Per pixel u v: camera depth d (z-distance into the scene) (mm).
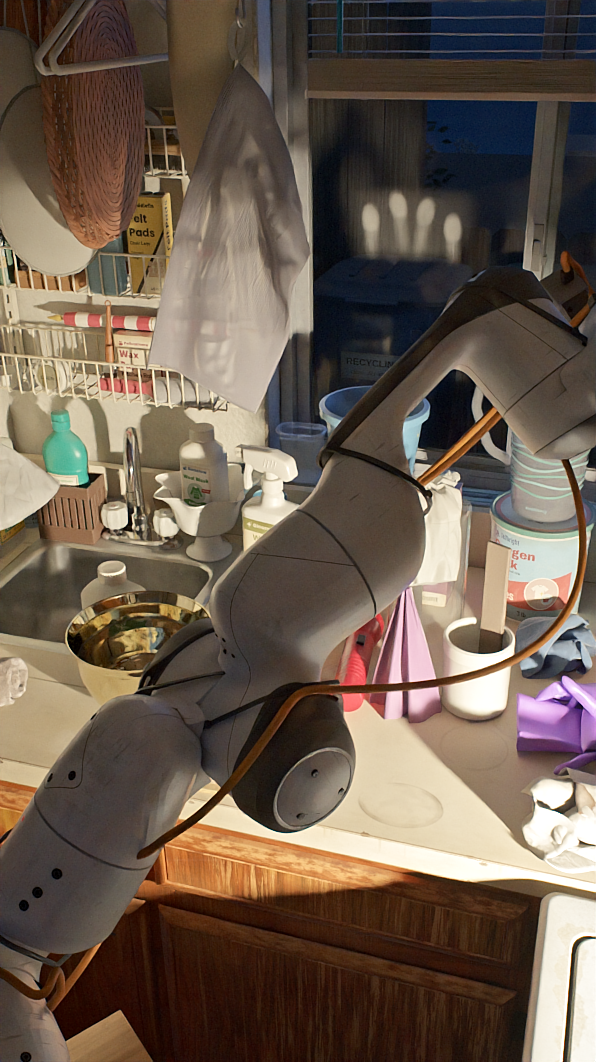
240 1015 1429
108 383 1694
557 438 866
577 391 851
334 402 1599
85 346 1776
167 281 1303
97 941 784
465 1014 1290
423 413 1516
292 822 775
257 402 1375
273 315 1325
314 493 828
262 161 1225
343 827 1203
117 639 1472
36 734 1363
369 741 1341
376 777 1279
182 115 1275
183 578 1788
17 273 1634
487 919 1204
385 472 813
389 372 857
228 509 1705
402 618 1373
